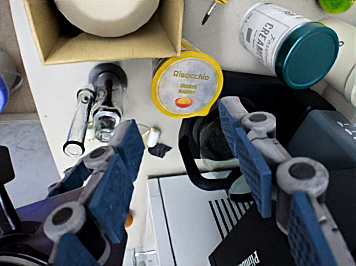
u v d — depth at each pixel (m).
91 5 0.190
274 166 0.078
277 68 0.261
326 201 0.184
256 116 0.102
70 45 0.218
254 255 0.210
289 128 0.377
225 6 0.307
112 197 0.088
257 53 0.303
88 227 0.076
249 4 0.312
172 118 0.426
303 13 0.339
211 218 0.462
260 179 0.074
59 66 0.306
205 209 0.477
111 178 0.093
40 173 1.003
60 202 0.142
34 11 0.166
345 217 0.173
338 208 0.180
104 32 0.219
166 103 0.269
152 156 0.487
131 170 0.119
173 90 0.259
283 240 0.174
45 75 0.309
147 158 0.488
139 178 0.530
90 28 0.212
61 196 0.152
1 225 0.115
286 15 0.262
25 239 0.111
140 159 0.134
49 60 0.190
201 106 0.286
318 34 0.228
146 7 0.210
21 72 1.123
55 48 0.211
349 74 0.290
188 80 0.255
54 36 0.218
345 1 0.278
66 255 0.061
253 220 0.215
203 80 0.260
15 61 1.075
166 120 0.426
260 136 0.092
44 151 1.108
